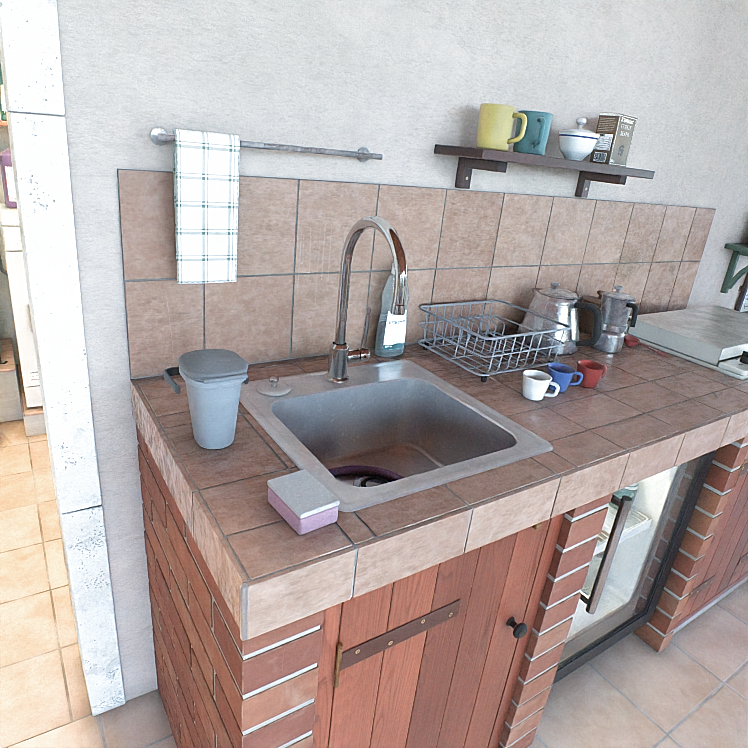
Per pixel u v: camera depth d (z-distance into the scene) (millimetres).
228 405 872
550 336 1510
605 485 1029
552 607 1163
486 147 1260
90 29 873
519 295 1652
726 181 2076
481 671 1133
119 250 1019
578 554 1135
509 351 1516
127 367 1106
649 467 1107
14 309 2330
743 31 1803
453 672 1070
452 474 895
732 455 1464
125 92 932
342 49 1107
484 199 1442
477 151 1195
